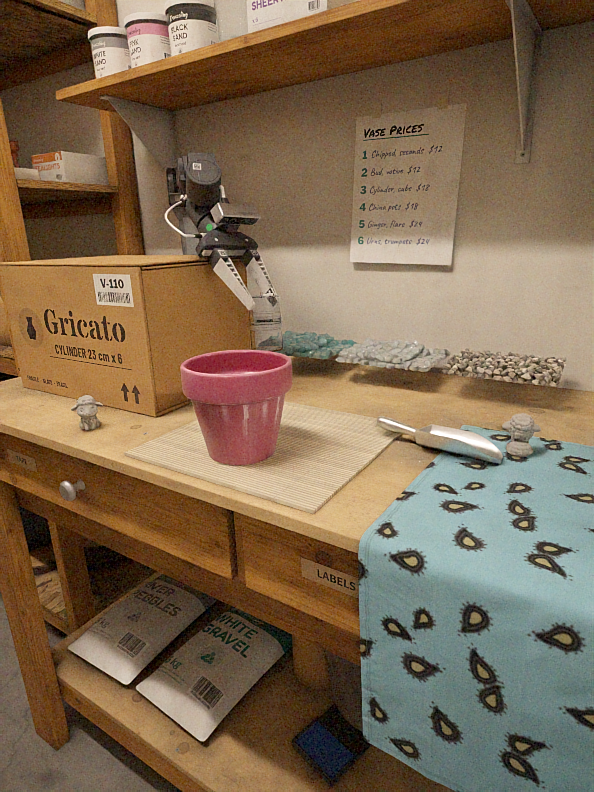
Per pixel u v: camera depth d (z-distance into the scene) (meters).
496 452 0.651
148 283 0.782
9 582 1.074
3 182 1.076
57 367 0.946
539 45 0.802
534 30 0.781
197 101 1.146
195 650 1.147
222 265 0.849
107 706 1.086
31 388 1.016
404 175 0.973
